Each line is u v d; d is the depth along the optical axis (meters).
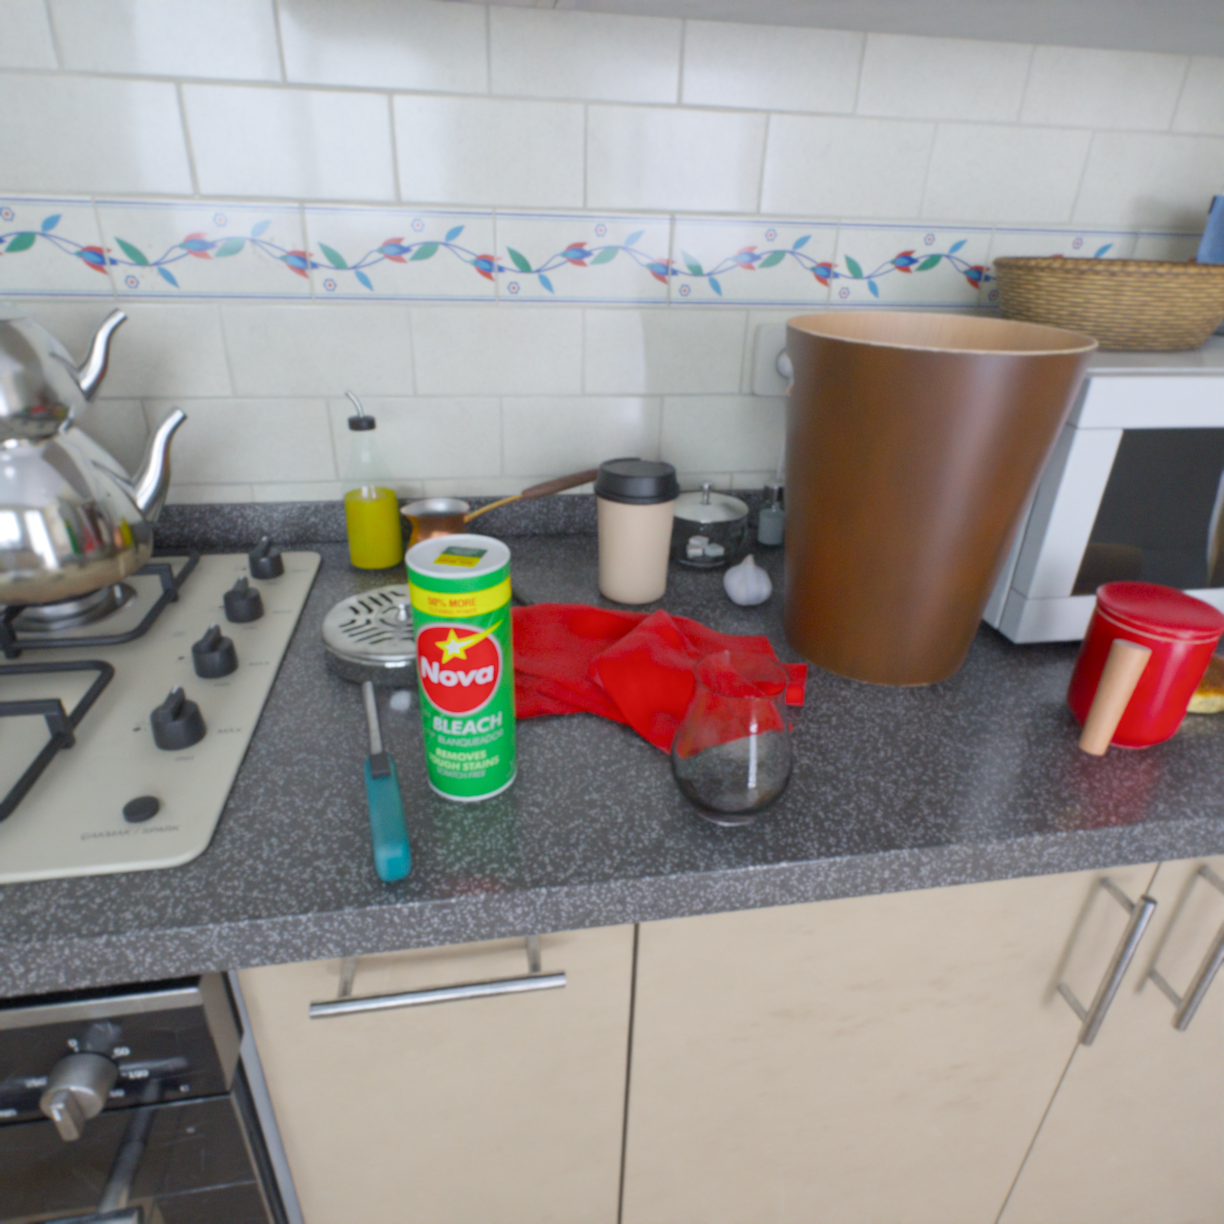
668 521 0.828
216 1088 0.523
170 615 0.790
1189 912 0.689
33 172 0.788
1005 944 0.666
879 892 0.549
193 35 0.761
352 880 0.497
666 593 0.884
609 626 0.783
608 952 0.589
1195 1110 0.856
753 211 0.915
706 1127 0.714
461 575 0.487
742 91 0.859
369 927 0.485
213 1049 0.506
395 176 0.841
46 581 0.704
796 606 0.751
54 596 0.715
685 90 0.850
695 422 1.017
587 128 0.851
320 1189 0.660
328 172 0.829
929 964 0.661
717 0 0.744
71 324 0.852
